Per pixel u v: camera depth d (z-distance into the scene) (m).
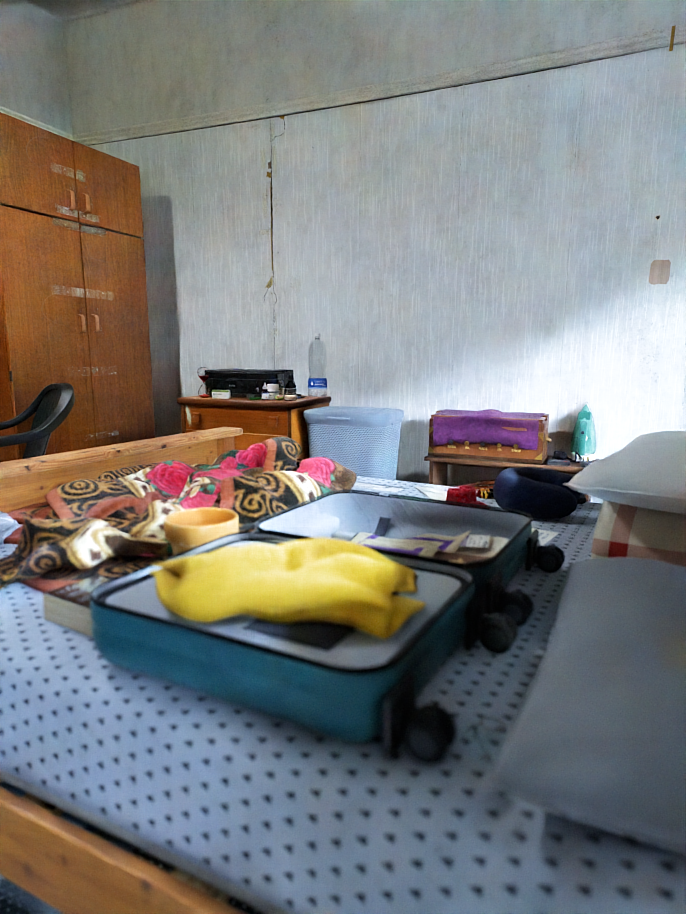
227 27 3.468
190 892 0.746
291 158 3.440
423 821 0.631
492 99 2.992
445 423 2.993
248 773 0.725
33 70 3.732
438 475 3.174
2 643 0.989
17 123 2.837
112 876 0.795
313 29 3.280
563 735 0.619
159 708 0.813
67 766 0.882
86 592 1.069
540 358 3.088
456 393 3.282
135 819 0.828
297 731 0.759
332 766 0.699
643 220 2.824
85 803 0.876
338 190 3.362
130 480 1.828
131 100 3.786
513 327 3.115
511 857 0.590
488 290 3.135
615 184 2.845
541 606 1.135
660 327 2.863
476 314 3.177
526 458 2.878
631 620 0.808
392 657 0.738
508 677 0.890
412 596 0.921
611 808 0.568
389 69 3.159
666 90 2.719
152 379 4.067
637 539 1.266
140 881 0.769
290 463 1.931
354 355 3.477
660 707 0.621
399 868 0.637
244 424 3.025
